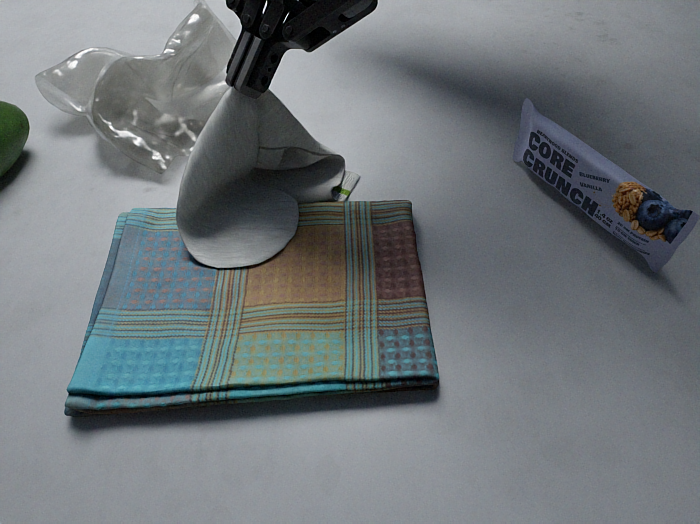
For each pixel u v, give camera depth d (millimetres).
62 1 706
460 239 404
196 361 330
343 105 525
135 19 664
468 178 448
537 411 314
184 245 392
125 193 453
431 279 380
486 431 307
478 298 368
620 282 372
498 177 448
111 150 493
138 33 640
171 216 407
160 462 303
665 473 288
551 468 292
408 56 581
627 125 487
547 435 304
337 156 455
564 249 394
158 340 341
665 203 347
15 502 292
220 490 292
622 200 364
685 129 480
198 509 286
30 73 589
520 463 295
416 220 419
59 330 364
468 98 524
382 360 324
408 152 474
